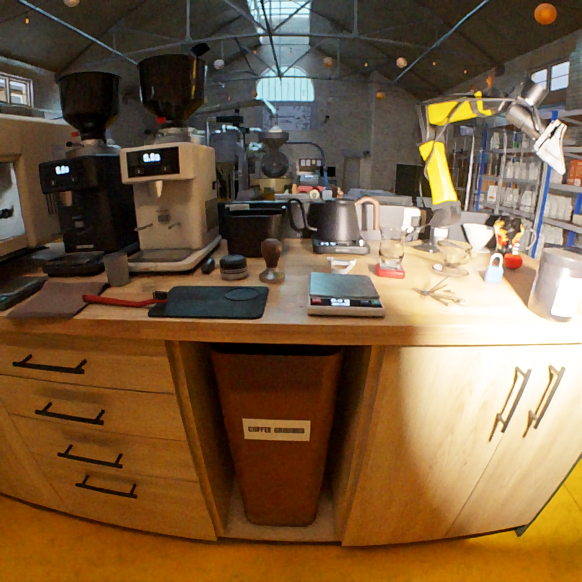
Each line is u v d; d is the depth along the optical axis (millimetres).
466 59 7460
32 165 734
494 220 1068
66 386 632
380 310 529
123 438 690
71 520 964
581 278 476
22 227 761
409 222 1083
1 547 792
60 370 558
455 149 10086
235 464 798
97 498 828
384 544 955
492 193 3180
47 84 6705
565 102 4893
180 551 922
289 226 1118
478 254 1002
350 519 799
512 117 638
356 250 904
